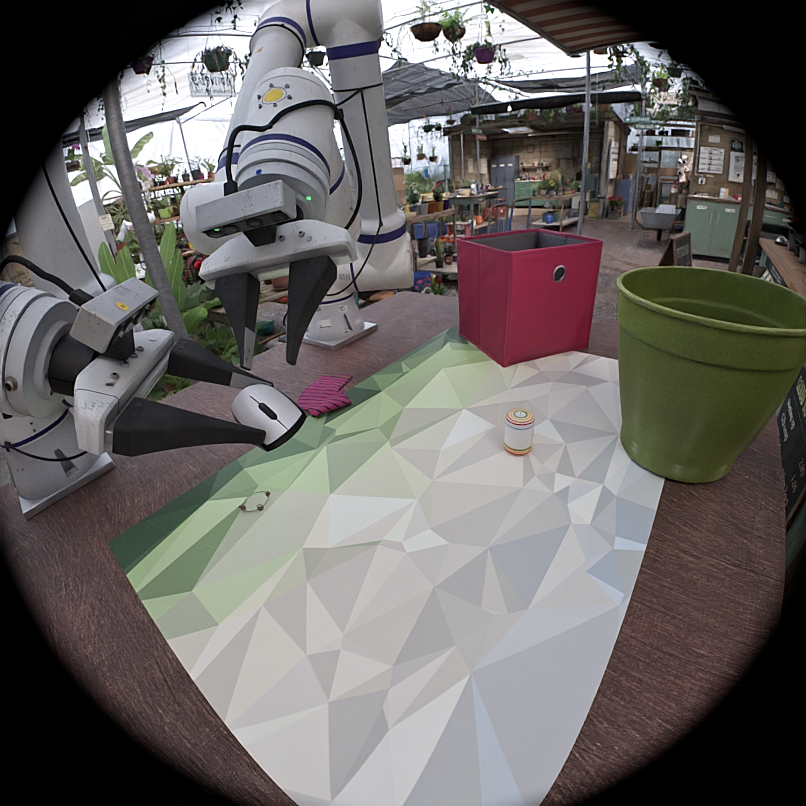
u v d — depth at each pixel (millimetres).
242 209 305
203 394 981
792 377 416
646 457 586
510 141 12197
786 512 851
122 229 4285
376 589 472
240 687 376
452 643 406
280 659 402
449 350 1072
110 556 539
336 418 822
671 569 447
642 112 6493
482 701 351
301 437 772
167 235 2478
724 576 424
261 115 354
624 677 351
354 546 532
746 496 525
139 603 469
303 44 662
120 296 253
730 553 450
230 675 387
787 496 878
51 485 642
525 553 497
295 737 333
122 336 259
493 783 287
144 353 294
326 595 470
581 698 340
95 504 643
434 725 336
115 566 522
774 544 444
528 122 8995
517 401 814
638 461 605
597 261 889
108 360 265
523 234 1083
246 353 343
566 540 506
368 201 950
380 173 905
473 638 408
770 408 444
